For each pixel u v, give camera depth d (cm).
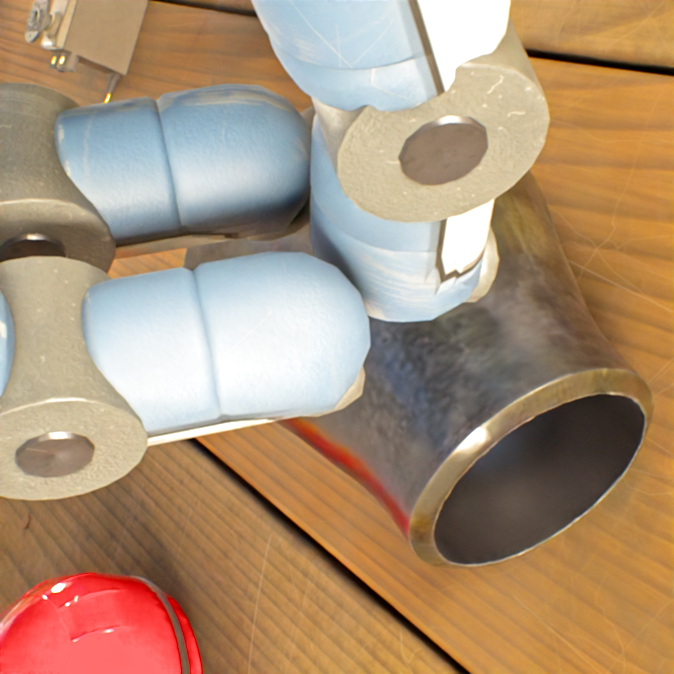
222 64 50.9
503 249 26.6
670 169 29.9
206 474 43.7
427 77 9.8
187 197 12.4
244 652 39.1
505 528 28.9
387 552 34.7
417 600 33.2
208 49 52.3
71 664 39.0
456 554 27.7
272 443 40.8
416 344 25.6
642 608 27.3
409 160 10.6
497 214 27.1
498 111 10.4
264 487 40.5
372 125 10.2
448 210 11.3
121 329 11.0
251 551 40.2
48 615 40.8
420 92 10.0
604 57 33.1
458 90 10.1
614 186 31.3
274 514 40.0
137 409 11.0
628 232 30.5
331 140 10.6
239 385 11.1
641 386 26.1
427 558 26.8
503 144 10.8
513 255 26.6
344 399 12.1
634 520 28.1
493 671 30.4
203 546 42.6
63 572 50.8
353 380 11.7
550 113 33.9
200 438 44.8
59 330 11.0
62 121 12.5
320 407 11.7
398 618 34.2
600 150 32.0
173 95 12.8
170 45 55.6
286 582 38.2
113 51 58.4
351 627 35.1
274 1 9.4
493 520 29.0
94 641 39.4
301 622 37.1
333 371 11.3
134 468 48.2
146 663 39.3
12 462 11.1
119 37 58.4
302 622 37.0
